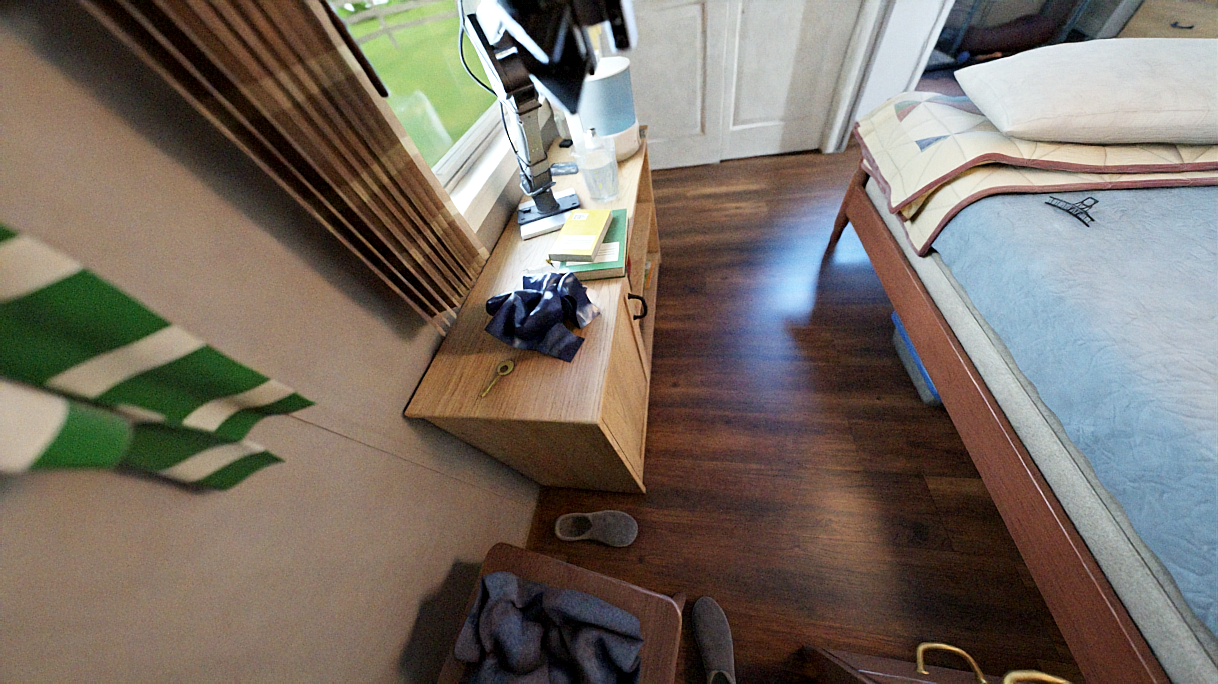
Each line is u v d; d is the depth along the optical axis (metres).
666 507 1.076
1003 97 0.864
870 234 1.326
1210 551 0.476
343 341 0.526
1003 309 0.785
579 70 0.356
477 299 0.789
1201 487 0.485
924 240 1.026
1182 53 0.766
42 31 0.285
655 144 2.311
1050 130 0.781
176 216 0.357
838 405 1.184
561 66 0.368
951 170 0.912
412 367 0.654
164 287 0.348
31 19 0.280
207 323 0.379
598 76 0.911
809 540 0.961
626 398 0.867
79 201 0.301
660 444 1.205
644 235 1.353
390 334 0.608
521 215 0.950
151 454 0.305
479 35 0.549
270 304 0.436
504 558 0.672
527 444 0.745
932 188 0.955
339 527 0.515
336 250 0.518
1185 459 0.500
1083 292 0.657
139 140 0.334
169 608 0.348
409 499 0.642
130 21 0.297
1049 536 0.674
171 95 0.356
